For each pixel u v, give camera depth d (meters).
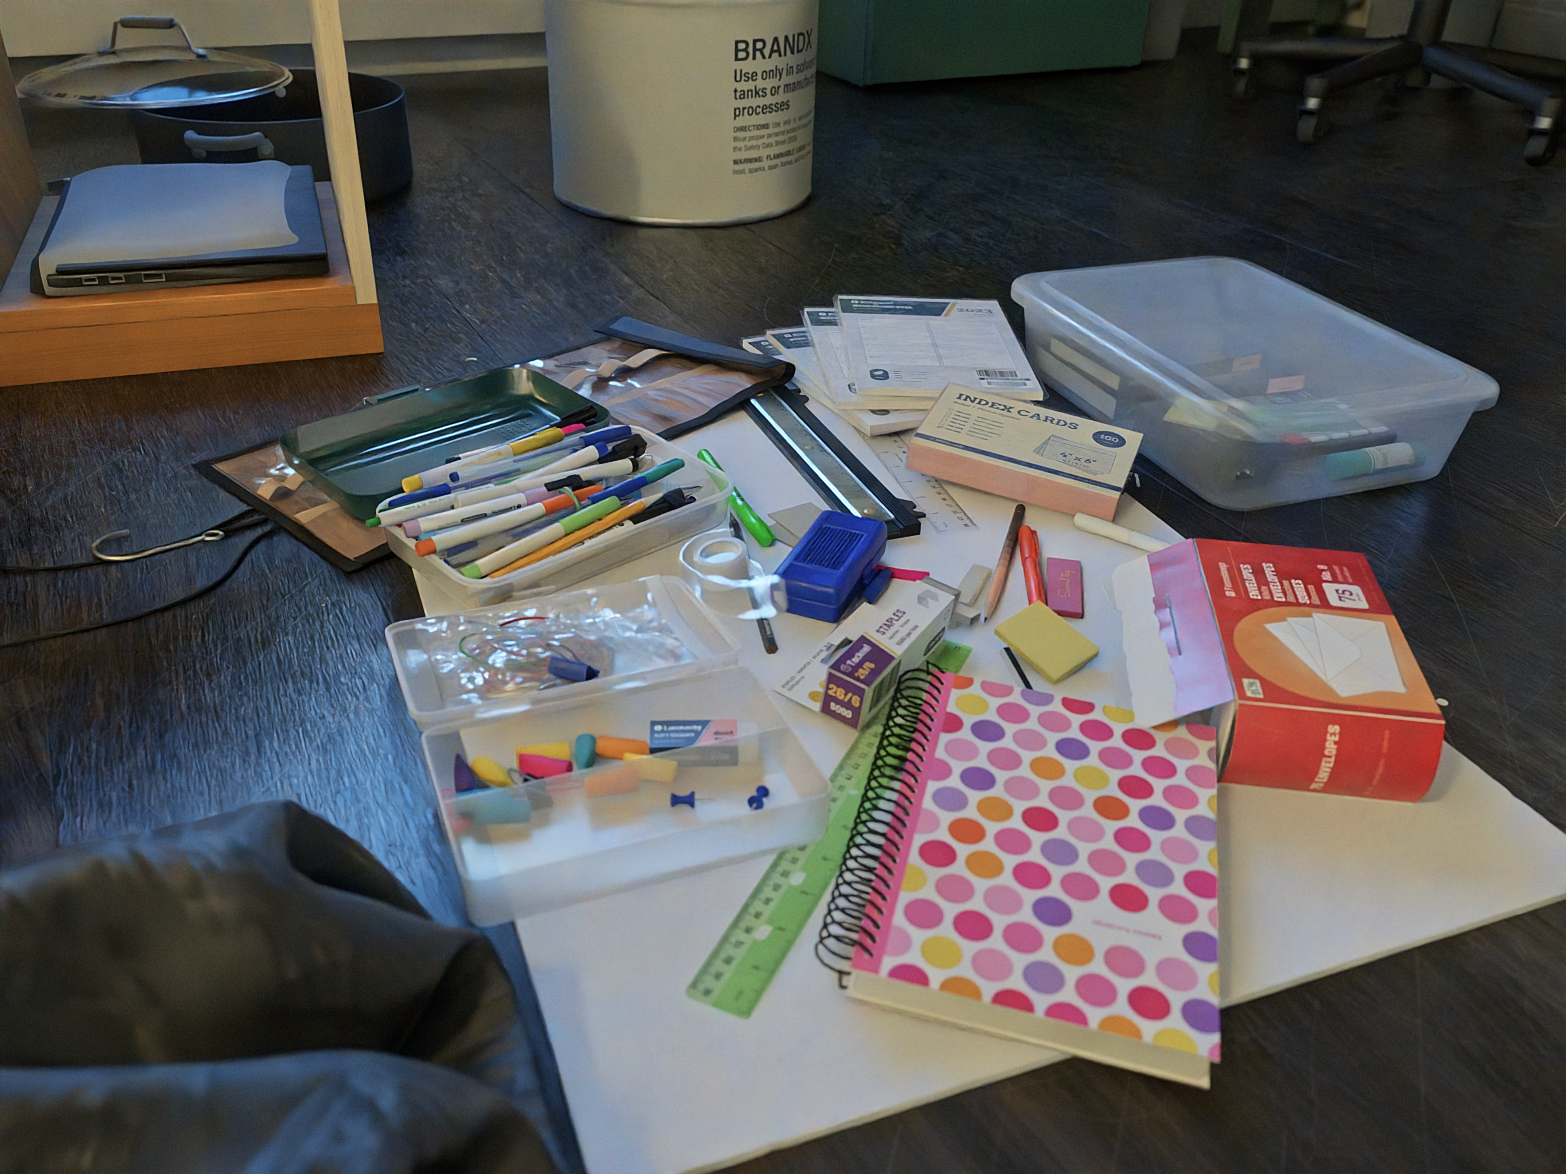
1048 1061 0.549
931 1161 0.510
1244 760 0.678
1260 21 2.435
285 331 1.150
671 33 1.431
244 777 0.689
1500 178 1.858
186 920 0.451
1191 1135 0.523
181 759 0.700
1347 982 0.593
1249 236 1.579
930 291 1.374
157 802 0.670
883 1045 0.549
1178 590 0.776
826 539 0.858
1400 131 2.100
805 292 1.360
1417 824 0.677
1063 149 1.926
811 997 0.569
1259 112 2.190
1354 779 0.676
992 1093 0.537
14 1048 0.426
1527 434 1.111
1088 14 2.351
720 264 1.429
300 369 1.149
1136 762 0.672
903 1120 0.525
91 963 0.444
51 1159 0.363
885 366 1.091
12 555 0.870
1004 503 0.965
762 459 1.014
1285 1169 0.511
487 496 0.857
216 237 1.156
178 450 1.008
